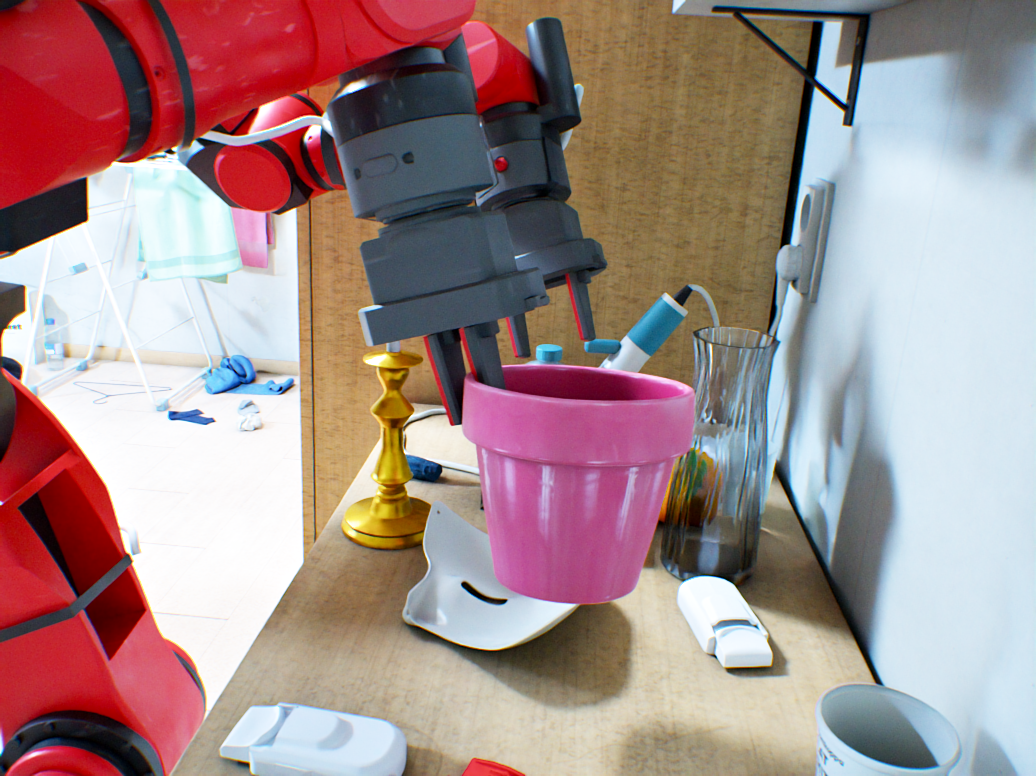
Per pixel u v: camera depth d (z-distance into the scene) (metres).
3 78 0.331
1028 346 0.487
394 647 0.647
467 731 0.567
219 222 3.152
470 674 0.622
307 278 1.128
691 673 0.637
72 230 3.760
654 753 0.557
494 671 0.627
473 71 0.799
